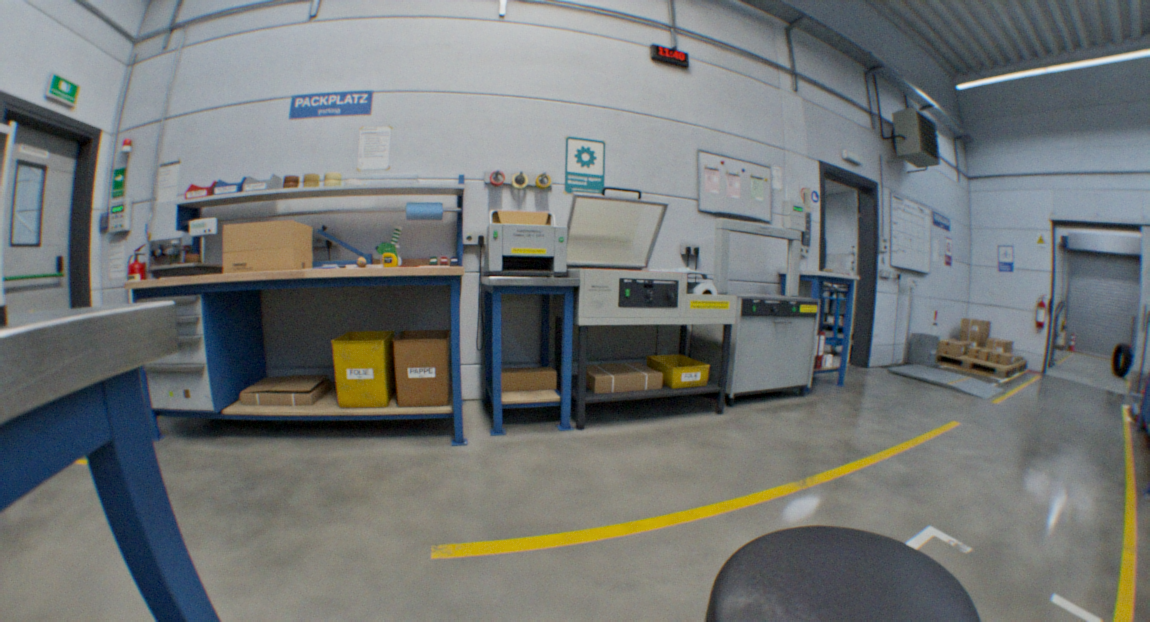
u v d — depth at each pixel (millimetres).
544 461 1842
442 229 2515
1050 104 2270
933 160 3137
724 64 2836
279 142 2122
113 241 1807
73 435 117
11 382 65
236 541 990
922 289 4013
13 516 482
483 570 1075
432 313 2582
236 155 2045
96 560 607
